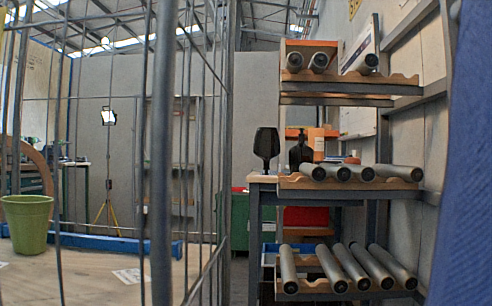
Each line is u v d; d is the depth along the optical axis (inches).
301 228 104.08
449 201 9.01
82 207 171.34
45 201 26.22
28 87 137.06
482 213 7.33
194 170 152.93
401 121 57.29
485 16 7.88
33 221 25.60
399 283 41.26
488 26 7.65
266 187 66.40
